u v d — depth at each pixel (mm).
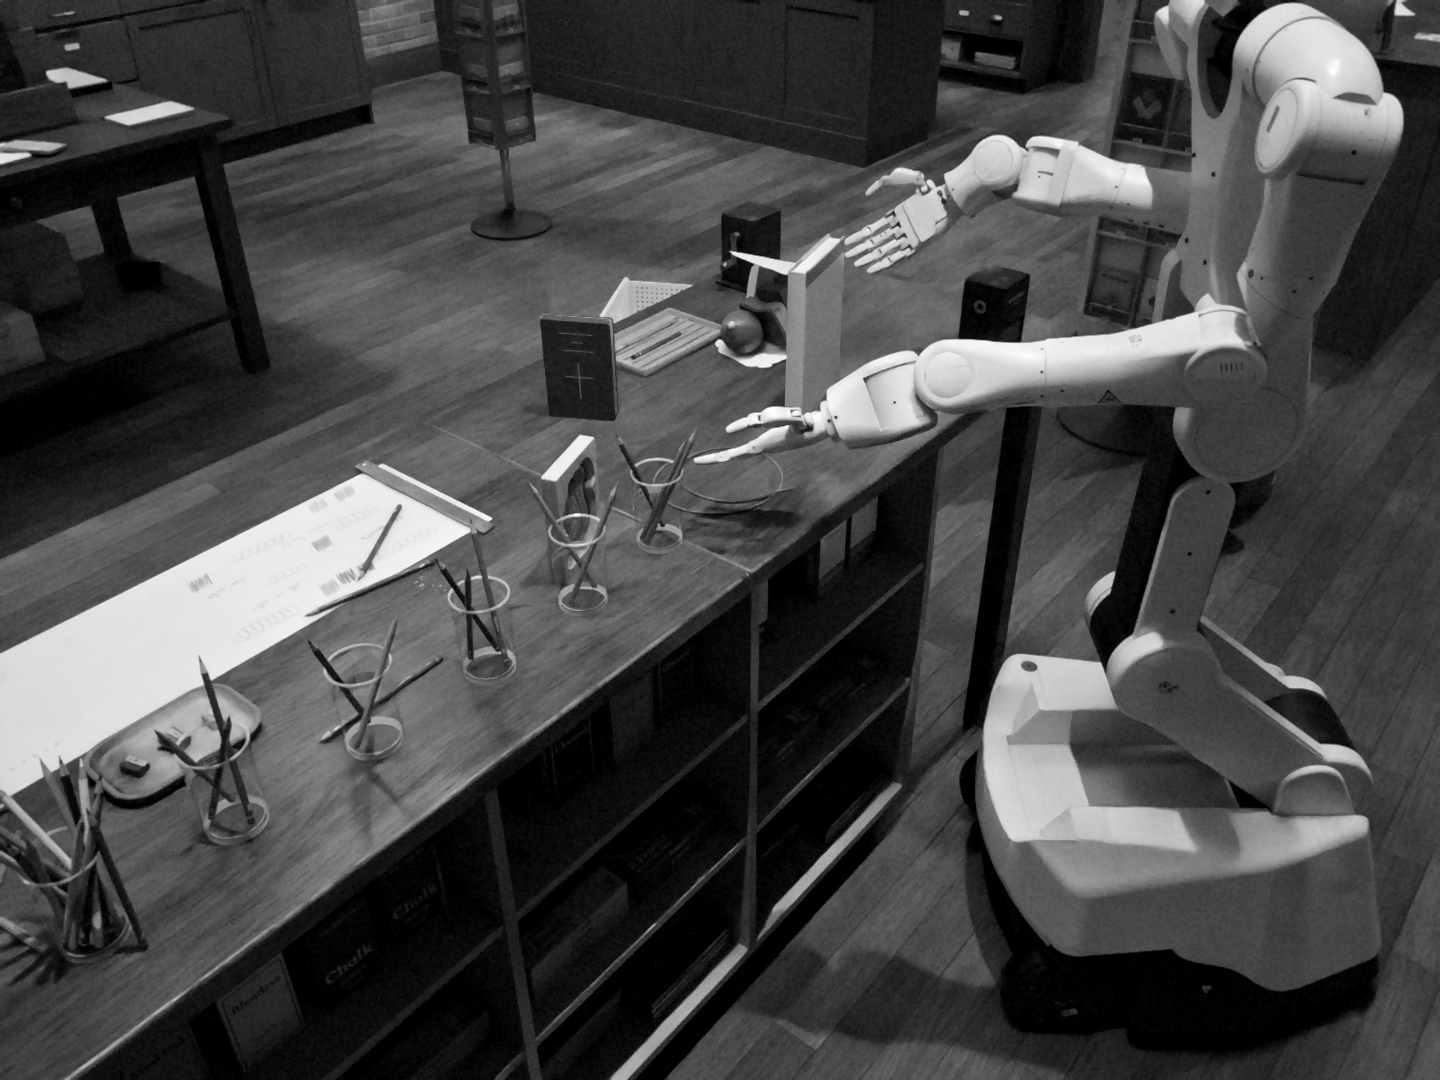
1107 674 1835
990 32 6691
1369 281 3948
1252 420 1550
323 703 1346
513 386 1965
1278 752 1867
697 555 1576
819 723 2071
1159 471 1694
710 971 1991
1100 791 2054
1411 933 2179
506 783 1625
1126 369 1388
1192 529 1683
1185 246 1571
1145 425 3632
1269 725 1837
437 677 1381
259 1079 1277
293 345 4186
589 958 1696
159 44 5372
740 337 2007
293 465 3529
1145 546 1739
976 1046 2000
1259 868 1829
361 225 5139
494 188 5520
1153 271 3332
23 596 3018
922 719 2641
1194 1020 1941
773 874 2154
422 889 1412
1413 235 3870
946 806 2433
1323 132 1174
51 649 1423
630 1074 1842
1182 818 1899
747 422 1485
